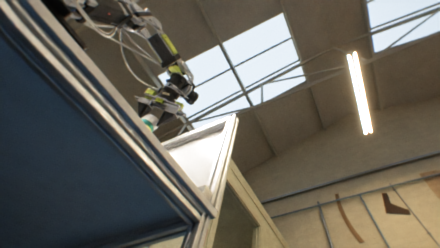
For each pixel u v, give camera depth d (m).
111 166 0.459
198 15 4.123
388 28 4.341
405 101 5.365
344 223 3.448
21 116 0.397
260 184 5.153
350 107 5.932
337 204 3.784
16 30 0.285
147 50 4.119
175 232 0.533
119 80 4.188
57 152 0.441
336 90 5.664
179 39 4.194
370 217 3.353
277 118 5.500
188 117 4.852
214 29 4.180
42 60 0.305
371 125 3.378
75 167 0.462
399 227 3.066
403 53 4.746
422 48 4.585
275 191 4.735
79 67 0.347
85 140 0.424
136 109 4.480
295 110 5.555
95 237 0.599
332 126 5.921
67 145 0.431
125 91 4.292
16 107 0.388
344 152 4.840
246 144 5.548
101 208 0.533
